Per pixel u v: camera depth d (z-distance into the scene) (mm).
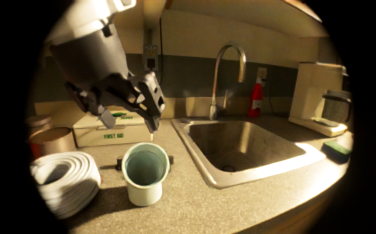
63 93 568
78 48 118
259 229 222
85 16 103
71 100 587
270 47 793
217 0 492
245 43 742
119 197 256
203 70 722
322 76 554
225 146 747
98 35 124
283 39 803
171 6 558
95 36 122
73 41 112
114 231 191
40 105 542
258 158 665
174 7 568
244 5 511
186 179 315
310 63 607
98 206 231
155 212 232
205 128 687
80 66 129
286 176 325
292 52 851
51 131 371
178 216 226
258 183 305
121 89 174
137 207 238
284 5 453
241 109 854
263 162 635
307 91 633
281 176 326
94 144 433
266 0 446
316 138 545
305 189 279
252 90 846
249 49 759
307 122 644
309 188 280
